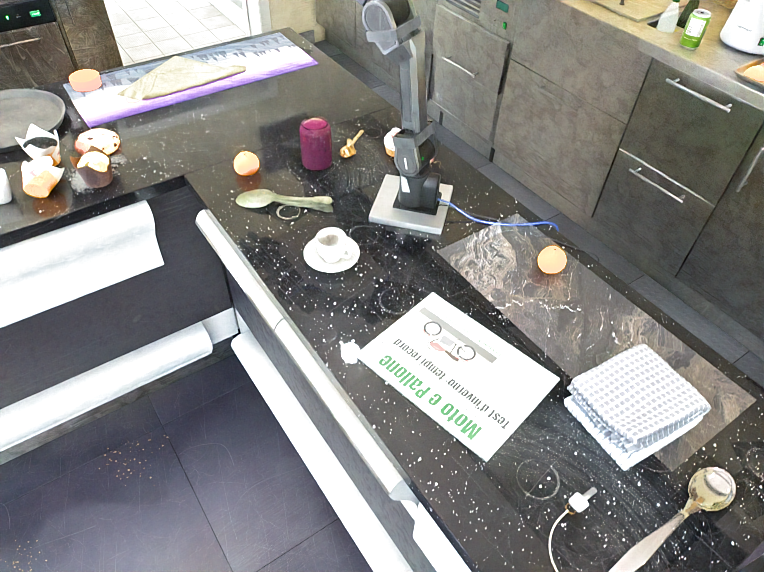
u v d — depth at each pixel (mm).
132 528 1727
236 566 1663
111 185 1352
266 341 1671
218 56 1811
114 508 1766
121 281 1557
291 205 1322
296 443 1569
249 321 1760
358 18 3474
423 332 1071
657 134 2145
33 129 1378
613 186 2406
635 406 910
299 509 1782
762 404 994
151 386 2026
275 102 1632
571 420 961
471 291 1155
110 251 1446
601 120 2325
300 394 1578
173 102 1614
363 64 3764
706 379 1025
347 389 989
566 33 2298
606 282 1185
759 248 1997
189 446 1914
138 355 1730
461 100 2999
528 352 1055
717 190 2039
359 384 997
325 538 1725
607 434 904
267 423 1981
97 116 1552
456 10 2767
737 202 1996
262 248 1222
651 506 865
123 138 1486
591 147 2420
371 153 1475
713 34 2070
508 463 905
